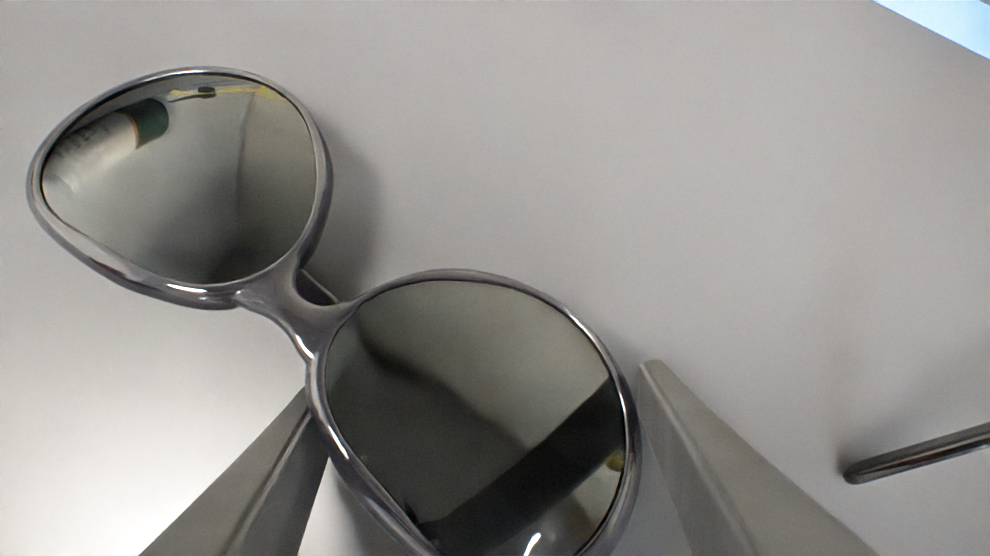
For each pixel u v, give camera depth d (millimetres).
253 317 146
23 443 135
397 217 155
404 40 169
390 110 163
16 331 141
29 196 127
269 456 105
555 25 174
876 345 157
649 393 124
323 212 129
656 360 132
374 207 156
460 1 174
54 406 137
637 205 162
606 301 154
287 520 103
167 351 142
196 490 135
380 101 164
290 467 106
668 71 173
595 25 175
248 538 87
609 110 168
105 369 140
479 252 155
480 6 174
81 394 138
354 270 151
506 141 163
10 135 153
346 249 152
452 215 157
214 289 117
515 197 159
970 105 179
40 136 154
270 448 107
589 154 164
